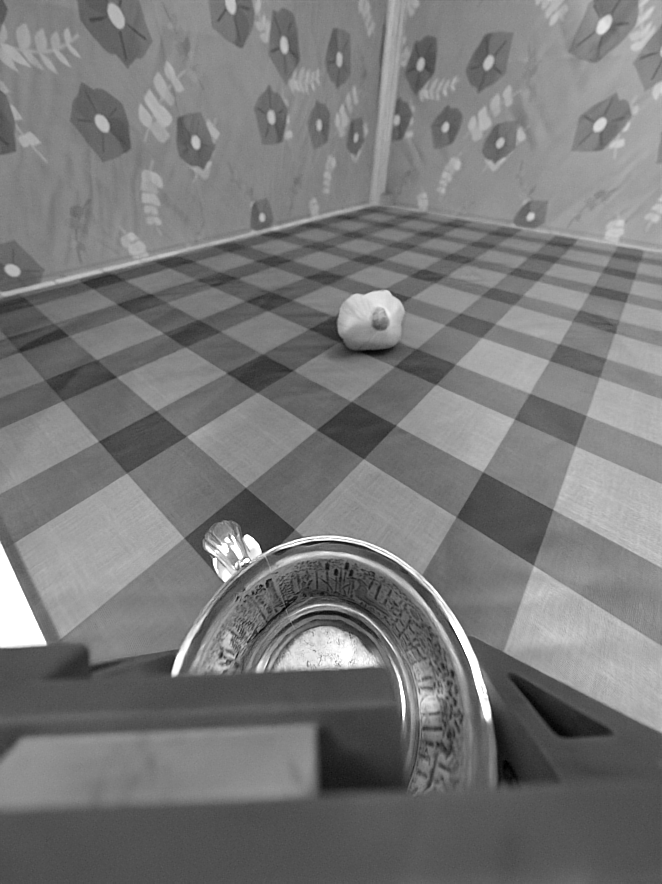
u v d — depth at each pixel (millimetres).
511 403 257
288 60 530
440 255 540
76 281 430
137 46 389
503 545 171
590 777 52
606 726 61
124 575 156
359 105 683
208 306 380
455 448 221
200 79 452
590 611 148
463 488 197
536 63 558
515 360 304
